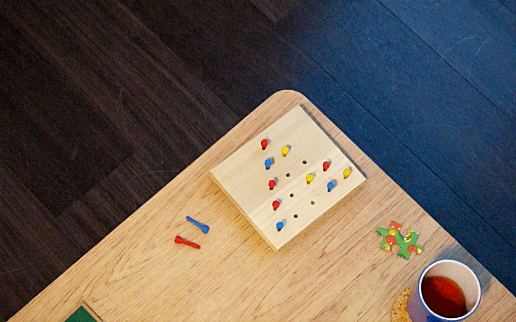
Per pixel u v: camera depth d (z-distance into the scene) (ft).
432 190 6.028
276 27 6.396
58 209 5.877
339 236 4.446
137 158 6.016
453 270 4.167
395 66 6.330
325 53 6.342
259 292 4.335
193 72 6.253
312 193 4.440
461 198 6.015
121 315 4.270
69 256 5.771
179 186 4.501
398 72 6.315
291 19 6.423
